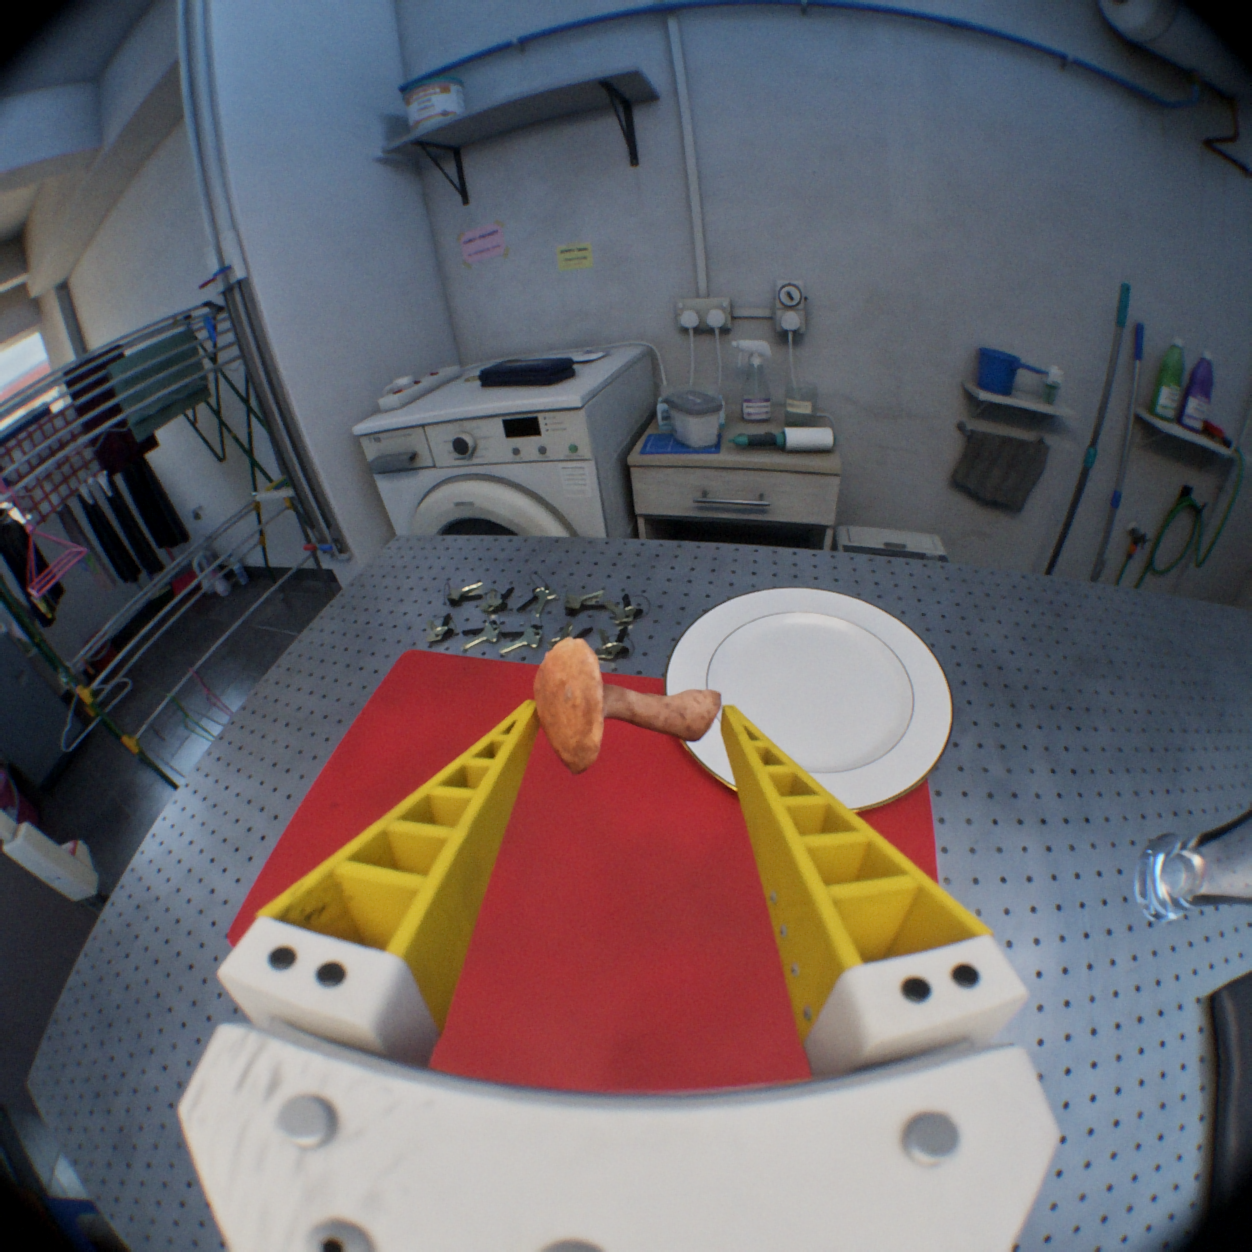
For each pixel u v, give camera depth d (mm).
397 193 936
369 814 376
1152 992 146
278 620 2199
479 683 487
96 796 1334
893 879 66
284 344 788
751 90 694
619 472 1075
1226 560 917
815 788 98
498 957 280
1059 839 269
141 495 1398
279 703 496
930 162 688
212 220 556
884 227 854
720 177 886
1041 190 604
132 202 968
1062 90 367
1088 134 419
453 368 1183
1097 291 704
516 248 1130
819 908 62
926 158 684
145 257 1198
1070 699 363
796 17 506
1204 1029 96
